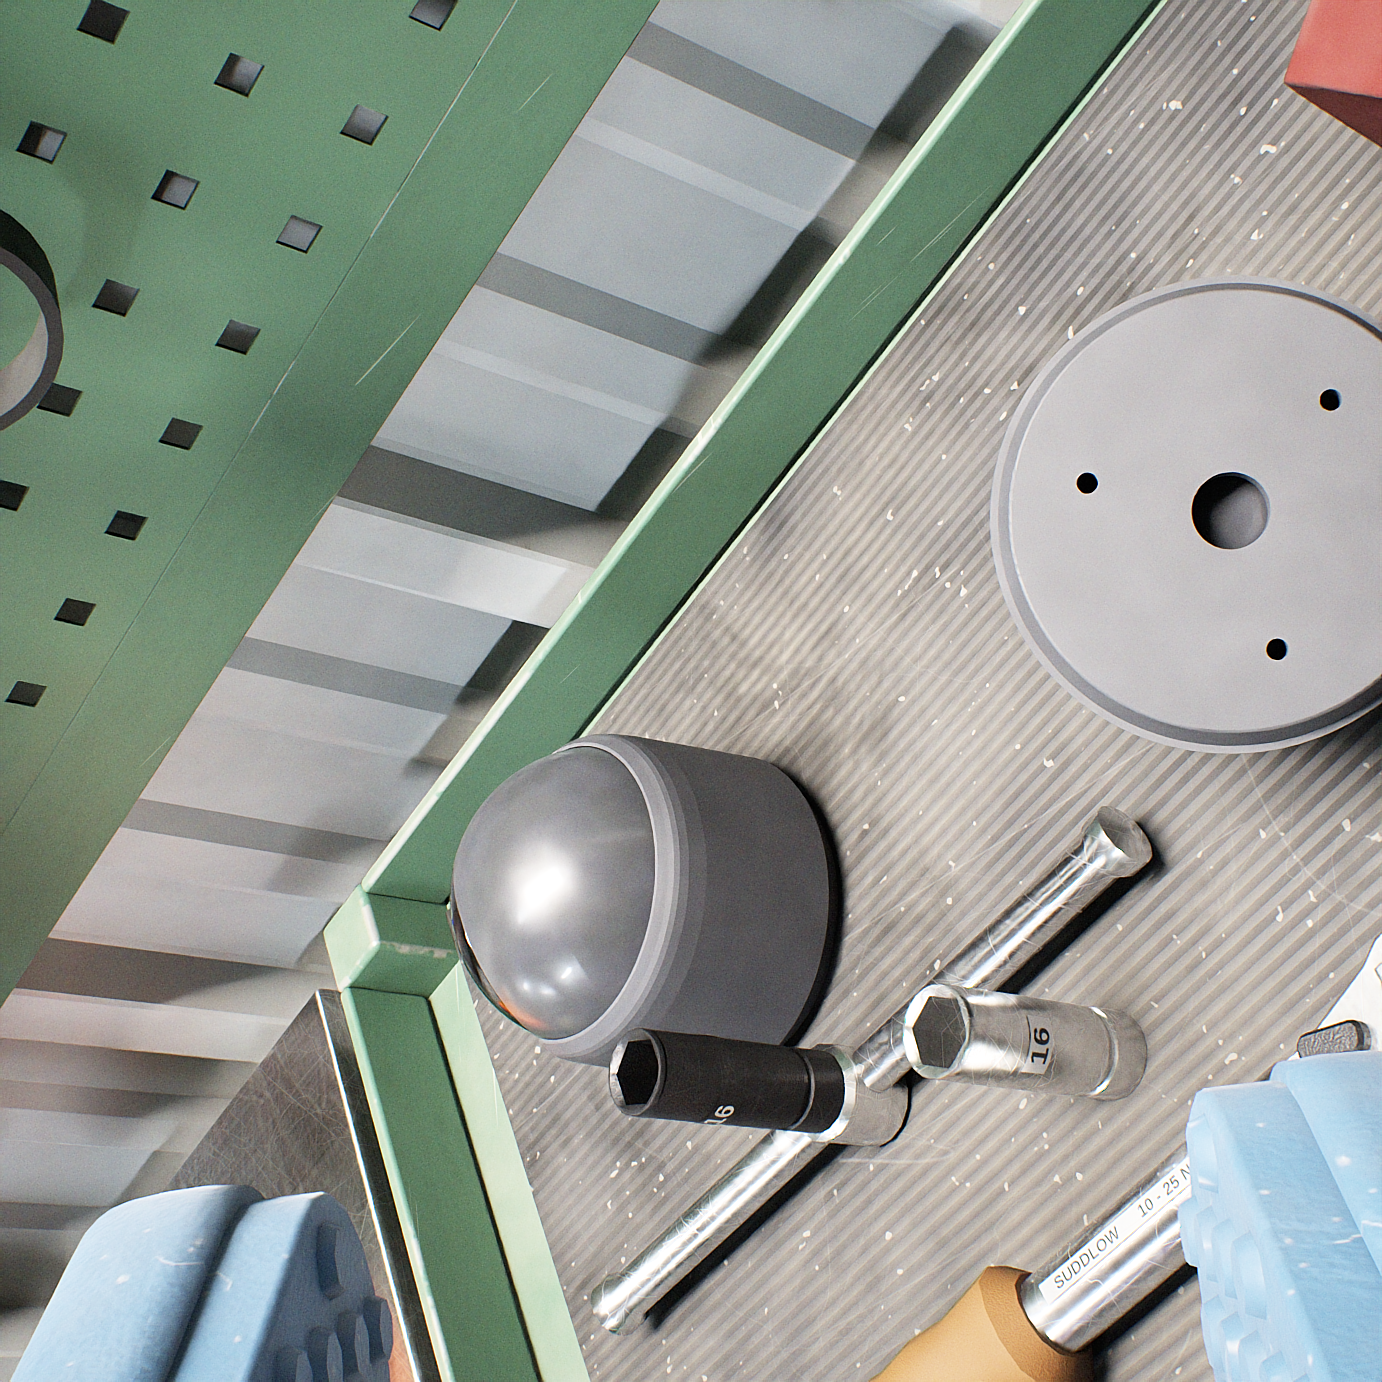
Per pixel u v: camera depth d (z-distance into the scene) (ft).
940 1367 1.784
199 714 2.636
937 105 2.334
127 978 2.907
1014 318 2.109
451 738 2.790
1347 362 1.491
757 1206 2.096
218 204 1.977
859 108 2.304
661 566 2.384
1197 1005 1.790
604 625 2.423
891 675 2.150
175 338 2.067
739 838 2.073
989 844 2.005
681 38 2.171
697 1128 2.248
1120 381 1.520
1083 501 1.524
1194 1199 0.308
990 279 2.146
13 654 2.290
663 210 2.319
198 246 2.002
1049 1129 1.887
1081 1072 1.776
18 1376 0.267
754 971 2.070
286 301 2.077
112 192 1.934
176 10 1.829
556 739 2.539
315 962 3.078
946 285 2.195
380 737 2.745
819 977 2.130
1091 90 2.096
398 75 1.940
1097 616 1.521
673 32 2.164
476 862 2.068
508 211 2.083
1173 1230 1.683
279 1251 0.284
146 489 2.188
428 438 2.445
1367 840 1.695
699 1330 2.187
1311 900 1.724
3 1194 3.247
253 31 1.865
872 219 2.126
